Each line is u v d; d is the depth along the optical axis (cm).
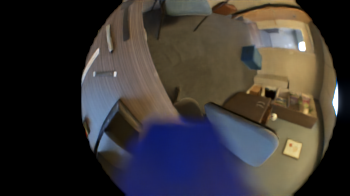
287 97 141.3
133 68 13.2
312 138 35.3
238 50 149.0
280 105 111.4
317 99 71.8
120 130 8.2
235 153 47.2
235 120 30.2
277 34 321.9
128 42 9.7
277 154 66.4
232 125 33.0
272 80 165.4
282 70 158.1
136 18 7.4
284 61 139.9
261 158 26.1
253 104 119.6
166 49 72.5
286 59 131.7
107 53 5.5
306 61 77.8
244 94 152.5
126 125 11.4
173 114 23.1
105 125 7.0
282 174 34.6
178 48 80.7
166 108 21.4
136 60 13.2
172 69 83.6
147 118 18.1
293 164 34.5
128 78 12.9
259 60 157.1
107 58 6.2
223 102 150.4
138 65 14.0
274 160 61.5
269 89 163.8
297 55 96.0
